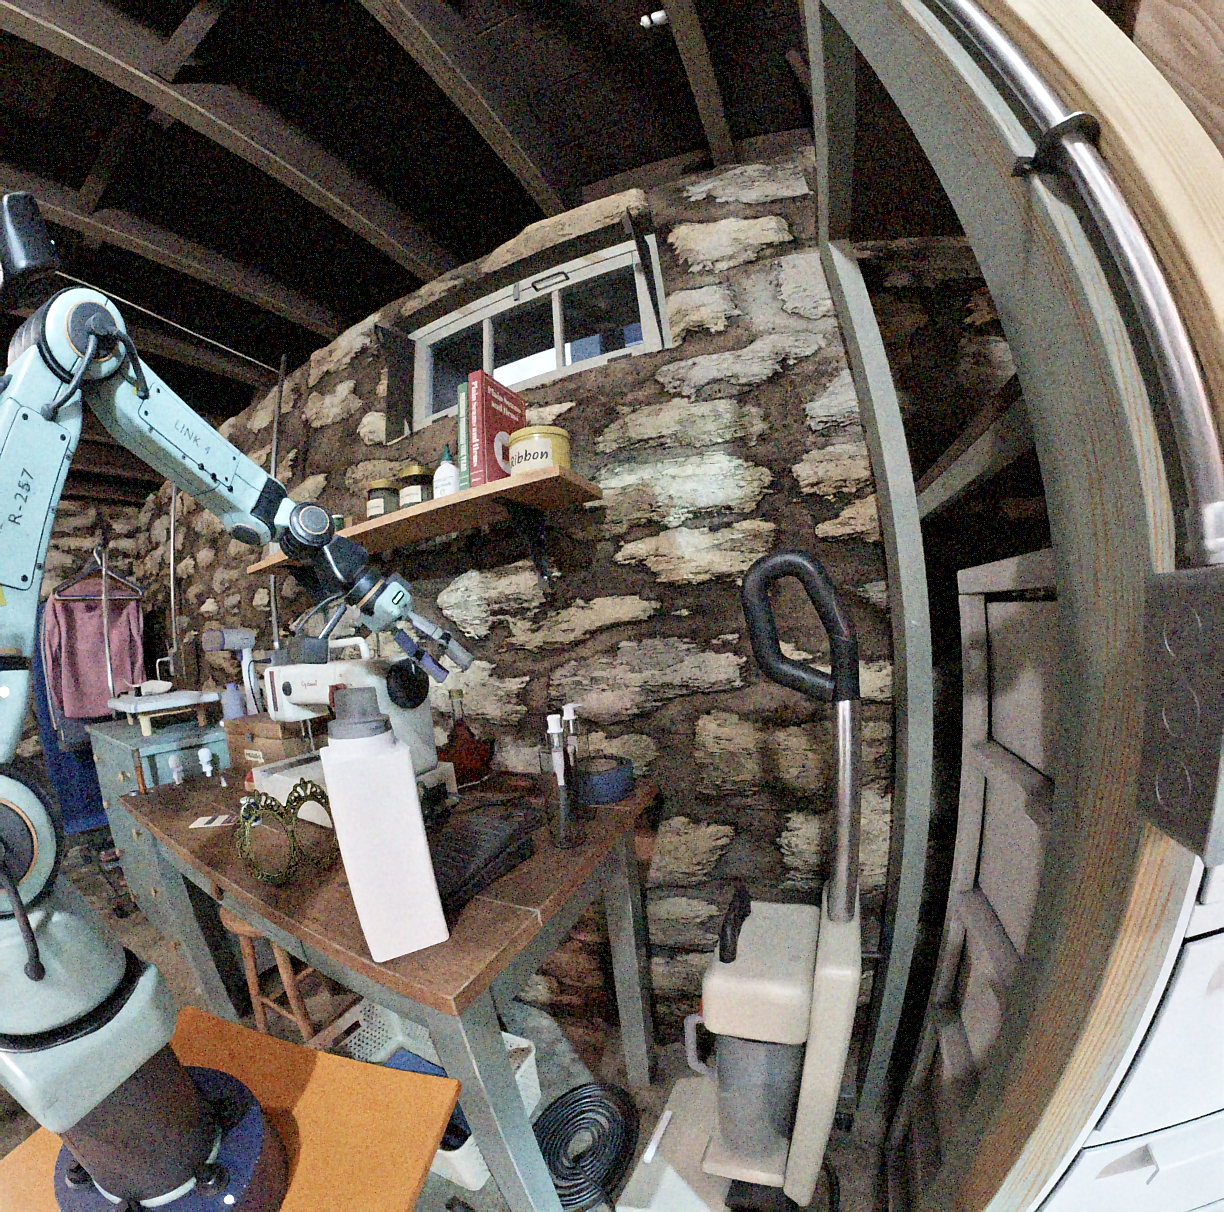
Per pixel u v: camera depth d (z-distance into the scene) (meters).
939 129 0.159
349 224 0.763
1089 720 0.168
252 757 0.916
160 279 0.836
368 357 1.123
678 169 0.875
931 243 0.602
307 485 1.218
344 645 0.731
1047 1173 0.113
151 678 1.914
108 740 0.921
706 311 0.769
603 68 0.603
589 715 0.906
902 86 0.166
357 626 1.154
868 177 0.464
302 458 1.255
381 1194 0.162
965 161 0.153
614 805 0.698
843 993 0.373
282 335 1.333
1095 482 0.147
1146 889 0.115
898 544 0.574
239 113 0.408
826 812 0.772
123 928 1.069
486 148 0.797
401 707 0.643
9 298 0.124
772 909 0.563
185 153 0.502
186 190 0.598
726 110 0.722
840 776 0.452
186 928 0.706
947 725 0.688
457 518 0.845
